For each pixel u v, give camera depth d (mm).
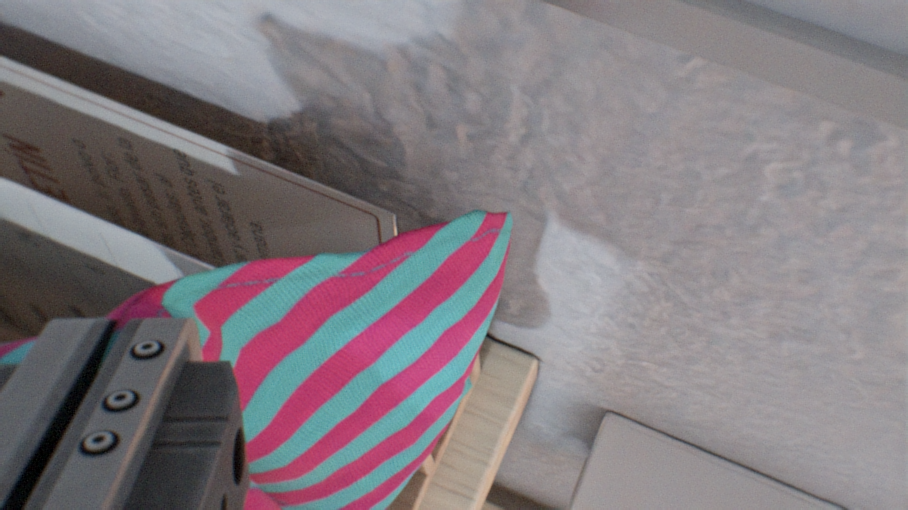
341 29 175
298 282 139
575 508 309
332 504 180
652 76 149
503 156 193
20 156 264
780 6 111
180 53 212
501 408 293
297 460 159
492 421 291
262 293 136
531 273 243
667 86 149
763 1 111
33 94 231
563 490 490
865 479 278
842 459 271
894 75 109
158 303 119
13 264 240
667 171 172
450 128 191
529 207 209
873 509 301
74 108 229
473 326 175
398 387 167
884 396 220
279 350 144
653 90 152
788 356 223
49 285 242
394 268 152
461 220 160
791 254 180
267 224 237
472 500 281
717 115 151
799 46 111
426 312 162
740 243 184
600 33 145
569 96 163
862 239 165
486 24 155
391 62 178
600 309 245
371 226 217
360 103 198
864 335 197
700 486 313
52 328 109
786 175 158
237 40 195
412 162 213
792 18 111
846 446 260
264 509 131
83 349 105
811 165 152
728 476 314
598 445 317
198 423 101
